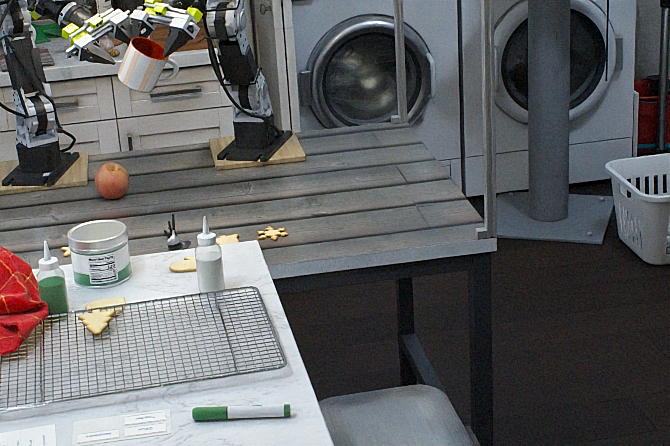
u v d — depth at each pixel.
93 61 2.678
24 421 1.803
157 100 3.764
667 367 3.693
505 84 4.818
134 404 1.830
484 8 2.400
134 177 3.046
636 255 4.434
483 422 2.742
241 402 1.817
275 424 1.755
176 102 3.777
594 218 4.735
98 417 1.801
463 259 2.593
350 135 3.245
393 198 2.814
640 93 5.530
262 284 2.187
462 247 2.572
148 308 2.125
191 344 1.994
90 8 2.792
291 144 3.164
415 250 2.556
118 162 3.156
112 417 1.798
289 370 1.896
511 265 4.419
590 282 4.254
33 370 1.945
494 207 2.552
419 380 3.315
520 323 4.007
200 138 3.837
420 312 4.122
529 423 3.454
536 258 4.461
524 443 3.363
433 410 2.288
